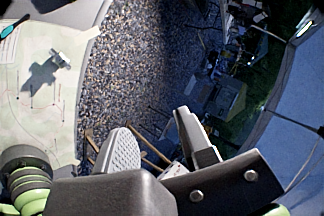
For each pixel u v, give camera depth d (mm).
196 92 4701
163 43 1590
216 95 10824
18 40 91
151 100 2135
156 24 1269
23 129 168
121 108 1562
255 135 1942
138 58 1365
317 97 832
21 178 118
